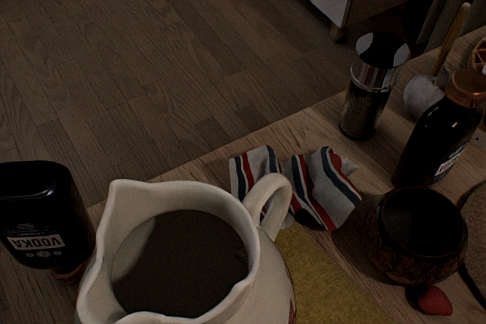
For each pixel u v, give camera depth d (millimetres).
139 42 1762
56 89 1610
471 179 526
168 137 1504
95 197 1368
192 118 1554
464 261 458
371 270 460
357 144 551
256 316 289
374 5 1642
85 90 1612
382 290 449
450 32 570
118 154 1459
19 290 439
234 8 1896
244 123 1548
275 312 301
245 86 1647
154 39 1774
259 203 332
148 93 1613
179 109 1575
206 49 1751
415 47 1788
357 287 448
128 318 242
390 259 419
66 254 387
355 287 447
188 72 1678
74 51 1721
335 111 580
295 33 1819
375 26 1854
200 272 420
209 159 532
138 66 1688
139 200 305
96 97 1595
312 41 1794
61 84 1624
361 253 470
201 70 1686
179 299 417
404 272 417
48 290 440
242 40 1787
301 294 442
